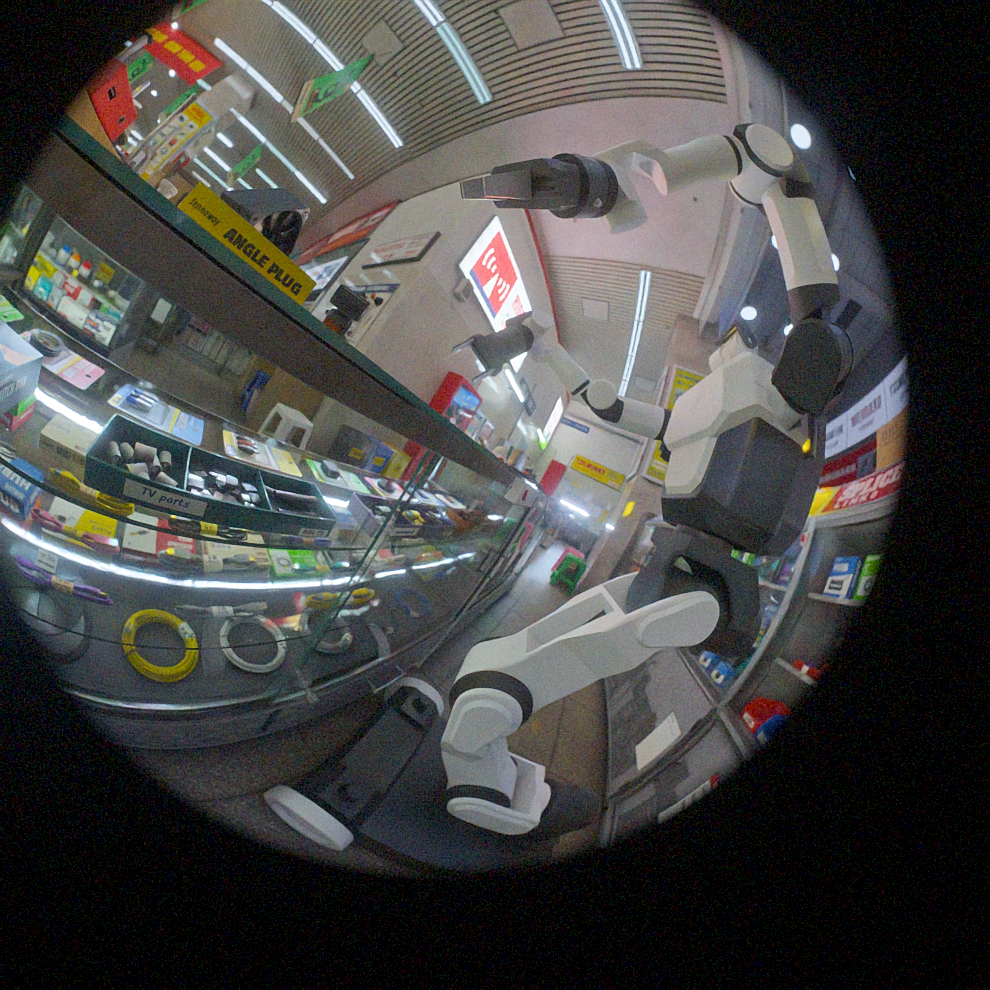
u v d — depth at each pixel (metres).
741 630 0.120
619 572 2.085
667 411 0.488
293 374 0.135
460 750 0.177
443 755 0.202
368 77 1.866
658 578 0.248
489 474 0.403
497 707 0.205
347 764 0.182
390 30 1.102
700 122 0.735
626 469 6.837
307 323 0.133
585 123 1.600
